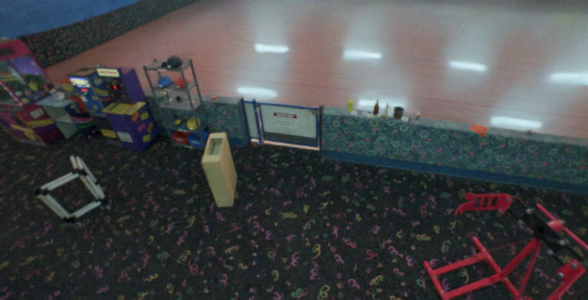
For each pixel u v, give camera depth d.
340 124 4.155
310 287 3.010
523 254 2.509
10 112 4.562
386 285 2.989
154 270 3.155
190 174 4.449
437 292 2.885
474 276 2.994
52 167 4.636
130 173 4.483
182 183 4.294
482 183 4.111
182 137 5.063
